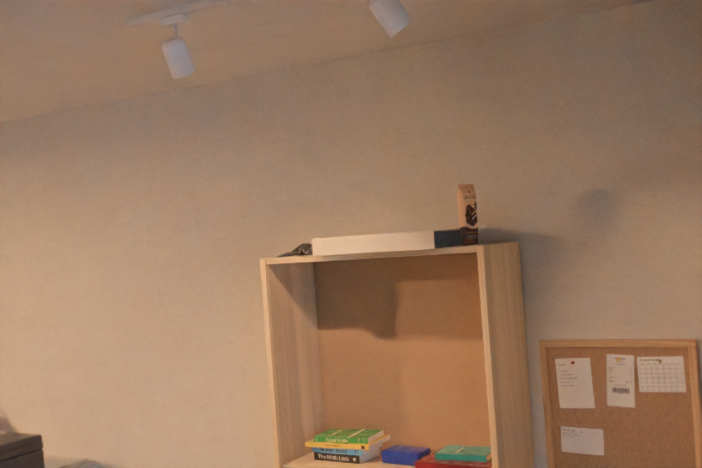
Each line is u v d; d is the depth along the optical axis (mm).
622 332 2685
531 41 2789
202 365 3484
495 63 2850
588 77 2707
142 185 3602
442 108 2946
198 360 3493
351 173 3124
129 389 3678
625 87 2654
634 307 2665
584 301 2738
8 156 3984
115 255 3689
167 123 3526
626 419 2677
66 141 3803
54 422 3903
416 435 3012
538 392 2820
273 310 2973
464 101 2907
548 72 2767
